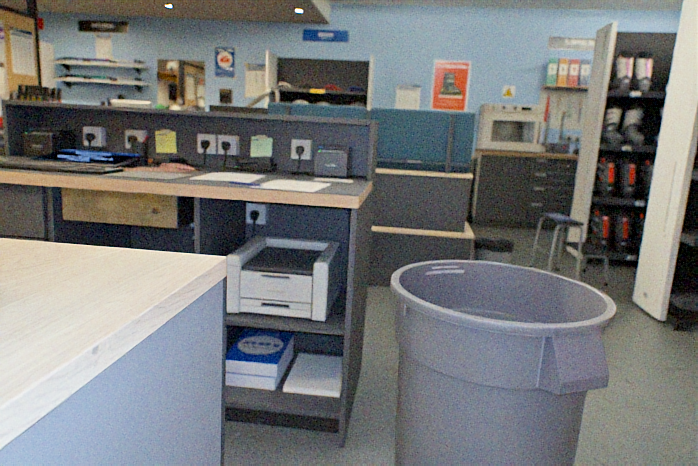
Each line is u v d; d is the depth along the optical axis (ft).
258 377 6.368
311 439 5.980
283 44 22.154
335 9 21.650
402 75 21.798
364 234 6.511
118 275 2.109
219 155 7.817
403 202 11.625
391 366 7.924
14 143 7.590
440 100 21.774
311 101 22.407
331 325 5.913
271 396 6.228
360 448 5.863
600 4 19.712
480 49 21.255
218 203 6.234
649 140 15.316
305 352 7.479
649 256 11.100
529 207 20.156
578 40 20.753
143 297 1.868
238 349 6.680
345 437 5.965
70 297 1.831
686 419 6.918
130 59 23.060
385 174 11.562
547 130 20.855
